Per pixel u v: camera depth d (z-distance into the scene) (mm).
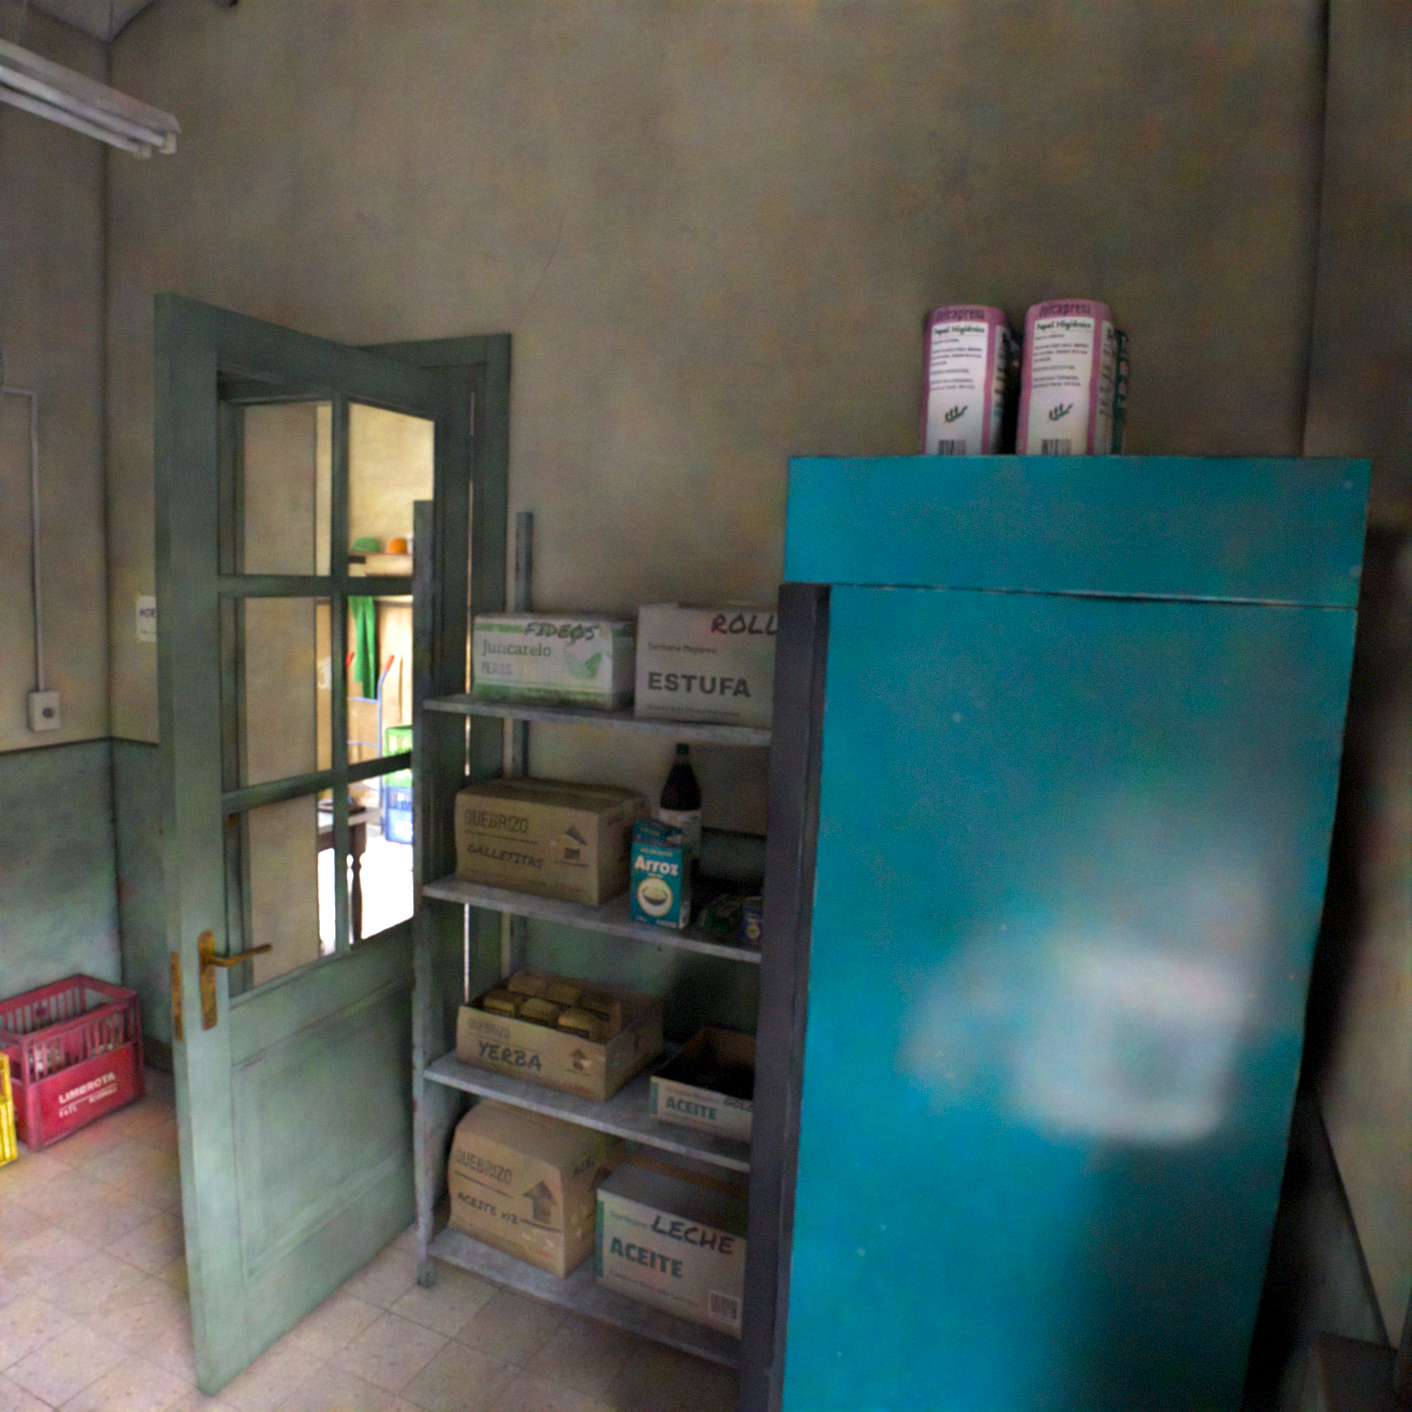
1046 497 1094
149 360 3182
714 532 2441
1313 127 1852
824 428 2307
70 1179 2819
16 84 1824
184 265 3082
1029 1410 1197
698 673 2081
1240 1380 1092
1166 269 1986
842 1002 1247
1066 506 1087
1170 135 1956
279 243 2914
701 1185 2355
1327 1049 1207
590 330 2525
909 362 2214
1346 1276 971
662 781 2564
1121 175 2001
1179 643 1054
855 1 2179
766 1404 1349
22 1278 2395
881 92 2178
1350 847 1205
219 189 2994
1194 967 1077
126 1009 3207
